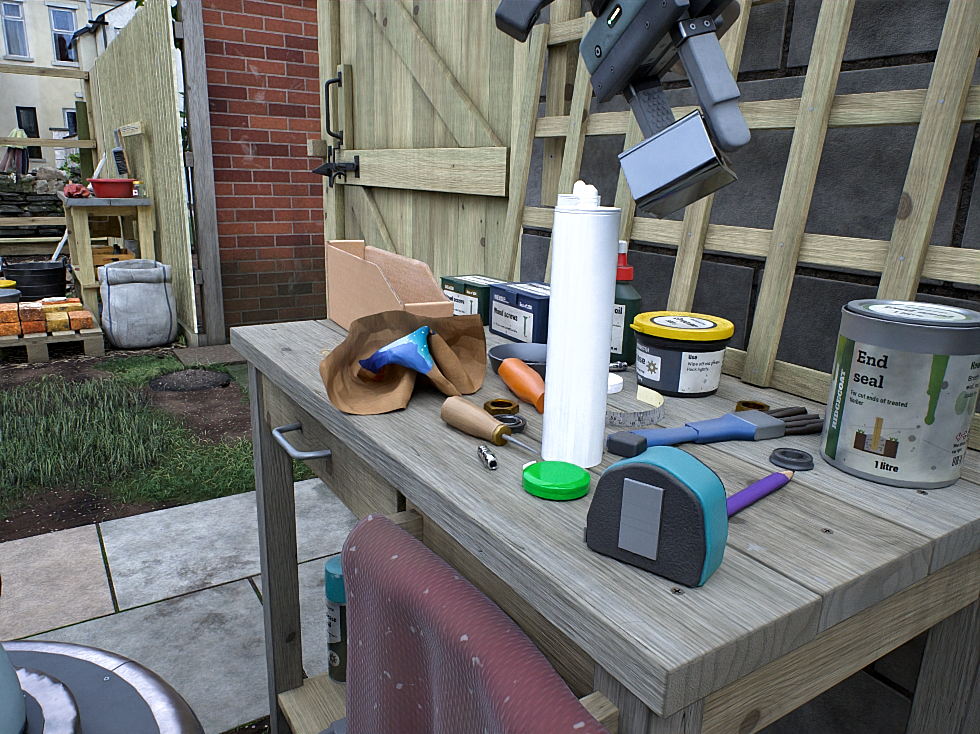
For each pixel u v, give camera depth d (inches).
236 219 163.51
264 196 165.61
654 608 15.07
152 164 177.45
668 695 13.32
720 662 14.02
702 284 38.35
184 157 146.58
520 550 17.23
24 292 188.58
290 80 162.49
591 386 21.40
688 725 15.57
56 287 192.70
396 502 25.21
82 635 61.34
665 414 27.38
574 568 16.51
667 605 15.19
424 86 64.98
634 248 42.47
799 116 29.50
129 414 114.22
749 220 35.34
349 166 79.99
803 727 36.35
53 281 191.38
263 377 38.45
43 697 27.61
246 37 155.43
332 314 41.74
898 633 21.59
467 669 17.90
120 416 113.73
